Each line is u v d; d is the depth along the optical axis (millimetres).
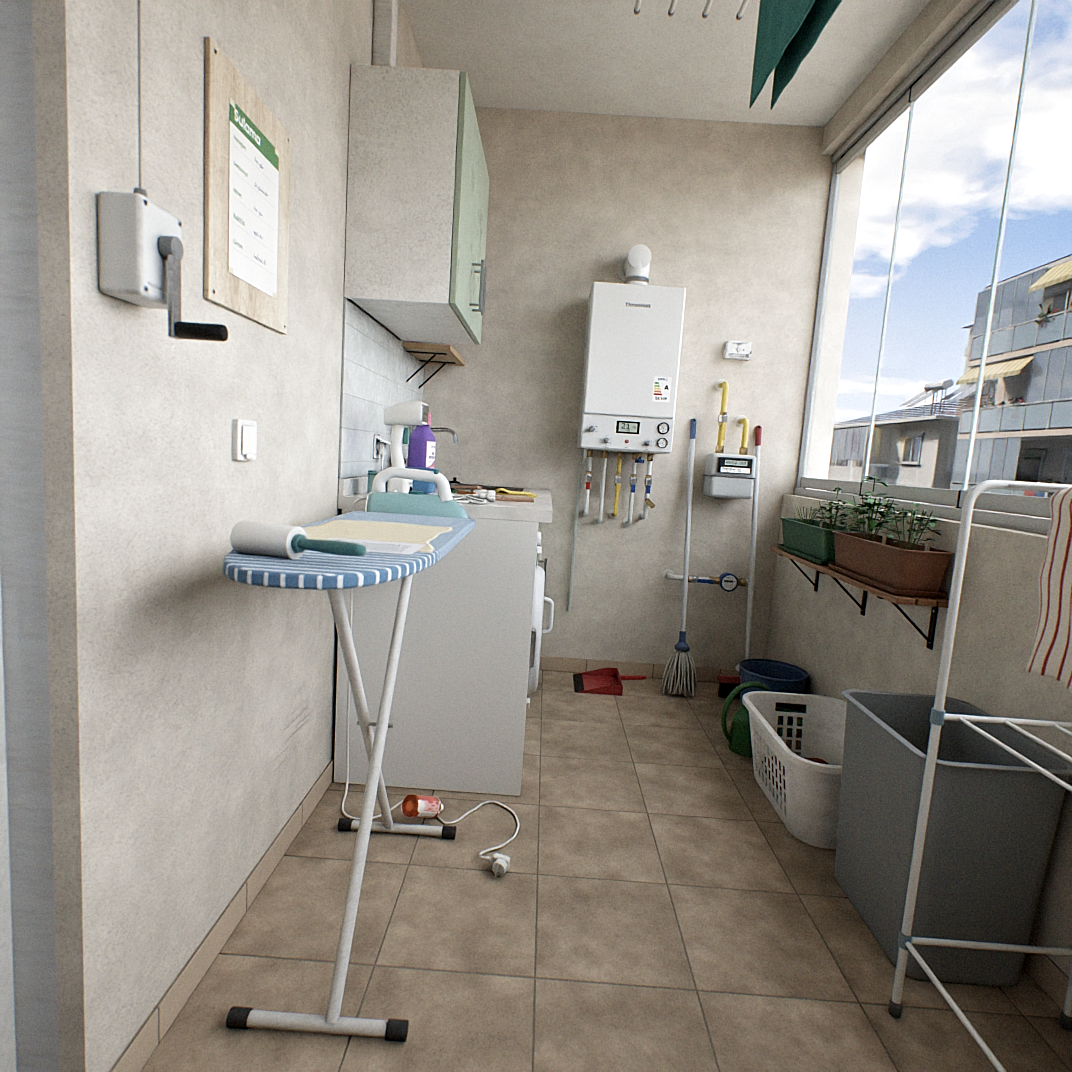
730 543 3139
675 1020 1247
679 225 2972
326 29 1598
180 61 1015
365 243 1838
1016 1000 1350
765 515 3119
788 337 3020
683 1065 1154
